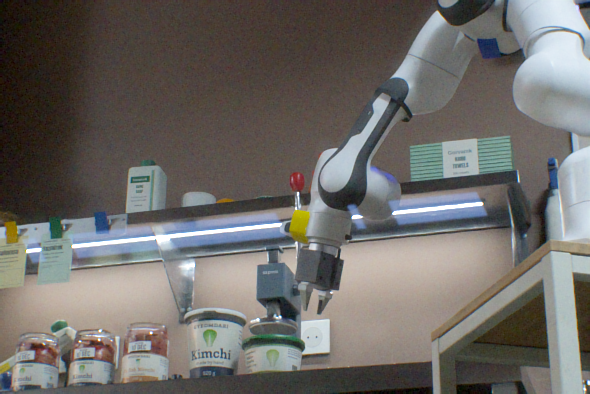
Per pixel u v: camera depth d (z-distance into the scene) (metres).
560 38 1.831
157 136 3.164
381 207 2.139
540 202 2.787
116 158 3.173
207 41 3.239
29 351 2.233
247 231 2.891
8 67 3.401
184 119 3.161
